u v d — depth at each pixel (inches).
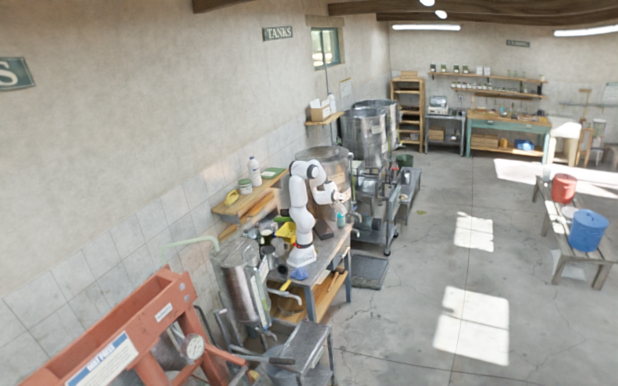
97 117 56.70
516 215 164.78
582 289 106.57
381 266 136.65
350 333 110.72
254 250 68.41
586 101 205.96
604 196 168.05
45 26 44.21
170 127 75.35
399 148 279.04
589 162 217.60
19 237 44.07
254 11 97.95
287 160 127.83
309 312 92.48
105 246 60.86
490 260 135.26
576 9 102.74
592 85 199.94
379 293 127.80
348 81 178.25
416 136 266.69
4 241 42.26
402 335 106.61
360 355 101.21
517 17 178.12
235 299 67.77
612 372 78.63
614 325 91.01
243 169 103.56
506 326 100.08
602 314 95.07
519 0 109.68
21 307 44.71
